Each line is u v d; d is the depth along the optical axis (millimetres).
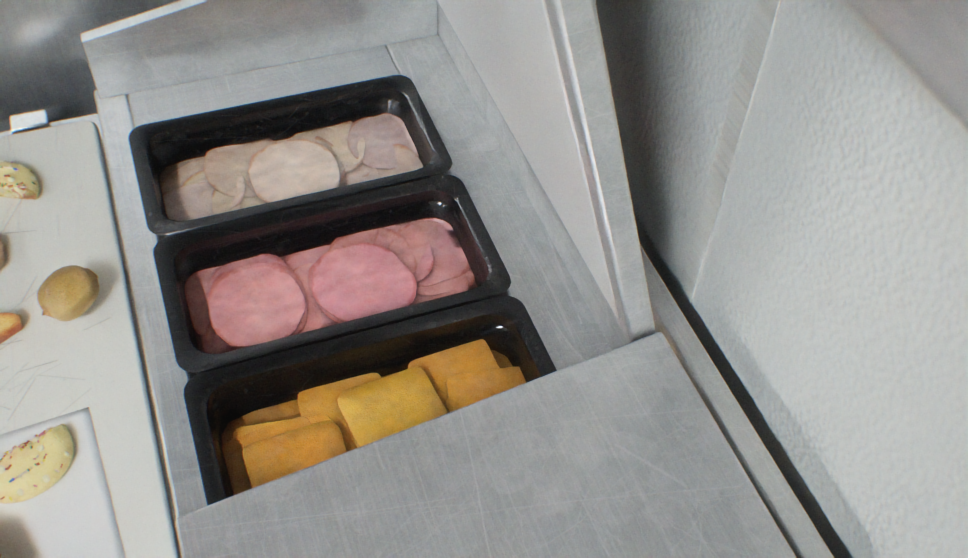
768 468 747
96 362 947
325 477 756
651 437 740
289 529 735
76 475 871
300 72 1202
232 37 1159
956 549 631
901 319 627
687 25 787
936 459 628
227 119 1147
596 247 747
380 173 1151
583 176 667
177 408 900
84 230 1051
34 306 986
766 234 752
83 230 1051
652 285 856
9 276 1009
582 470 732
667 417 748
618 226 686
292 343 946
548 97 664
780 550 679
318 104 1175
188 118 1139
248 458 902
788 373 770
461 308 979
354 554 717
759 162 737
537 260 1025
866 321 661
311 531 732
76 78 1220
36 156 1118
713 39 756
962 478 609
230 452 917
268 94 1174
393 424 929
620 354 785
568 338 964
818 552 706
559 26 544
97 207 1072
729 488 709
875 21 129
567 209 807
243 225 1039
